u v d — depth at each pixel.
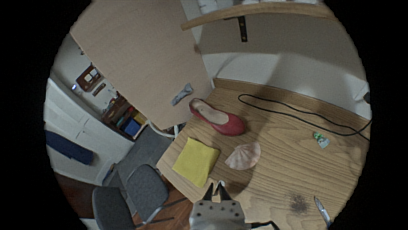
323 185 0.136
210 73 0.481
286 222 0.127
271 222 0.080
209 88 0.542
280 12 0.087
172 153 0.360
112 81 0.182
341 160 0.139
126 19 0.140
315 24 0.103
